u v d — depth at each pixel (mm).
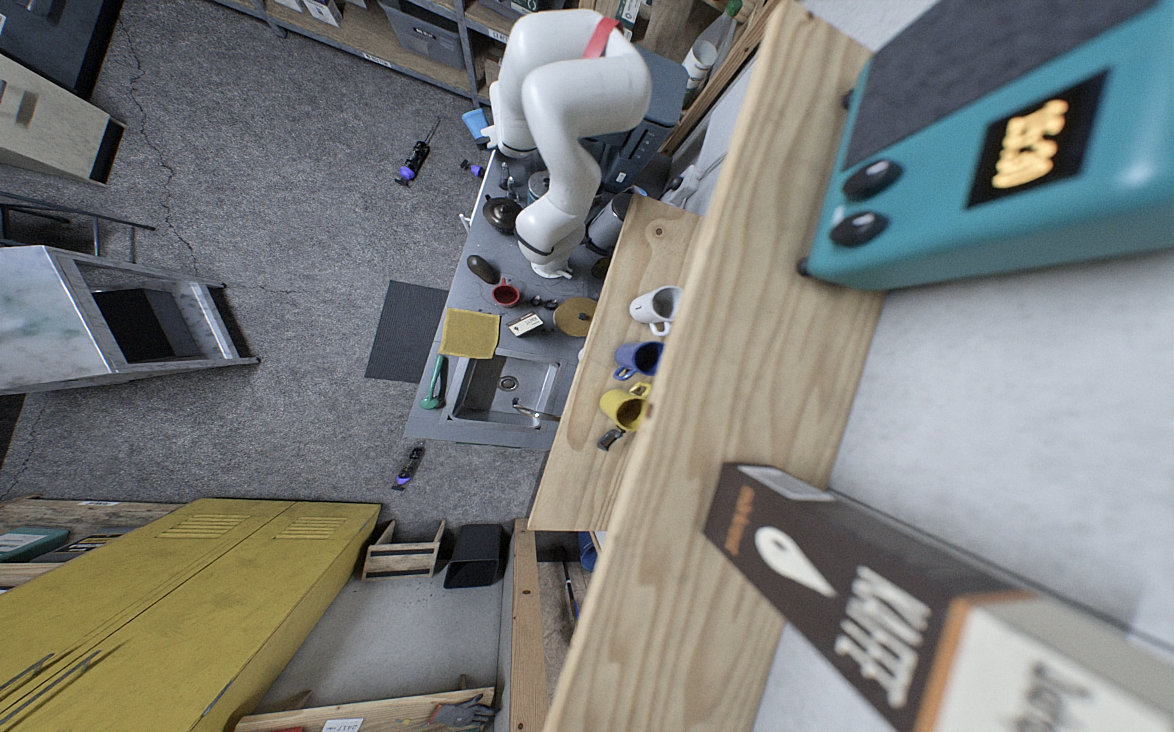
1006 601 113
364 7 1364
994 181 135
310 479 1548
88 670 727
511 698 904
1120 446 152
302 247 1469
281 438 1504
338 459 1574
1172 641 129
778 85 226
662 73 616
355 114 1485
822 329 255
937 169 157
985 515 185
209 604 928
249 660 812
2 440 1255
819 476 266
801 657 252
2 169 1200
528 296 889
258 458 1485
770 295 238
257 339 1450
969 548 187
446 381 848
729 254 226
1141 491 144
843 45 239
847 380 267
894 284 208
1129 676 86
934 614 114
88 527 1269
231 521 1282
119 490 1361
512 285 875
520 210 793
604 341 520
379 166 1526
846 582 142
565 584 1659
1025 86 134
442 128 1586
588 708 223
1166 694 82
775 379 246
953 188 149
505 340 881
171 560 1051
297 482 1535
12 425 1259
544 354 914
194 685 734
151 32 1280
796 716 244
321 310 1507
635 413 510
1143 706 77
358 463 1599
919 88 175
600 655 223
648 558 227
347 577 1408
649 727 239
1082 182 113
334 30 1344
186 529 1191
